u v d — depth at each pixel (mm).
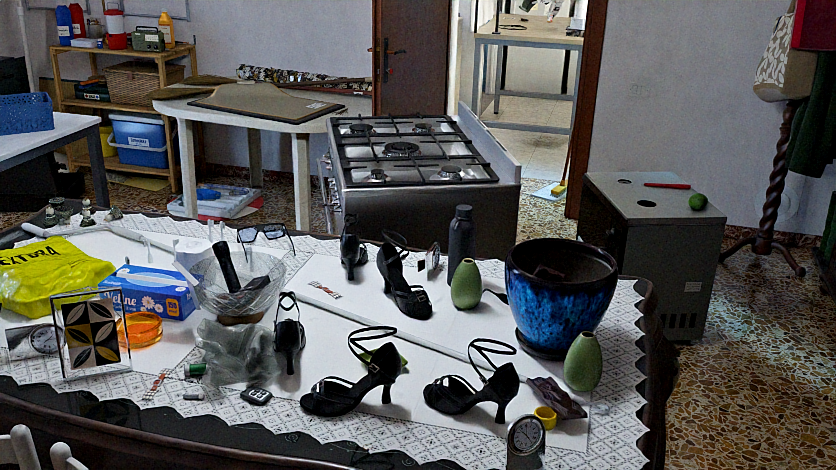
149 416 1557
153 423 1536
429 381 1692
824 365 3256
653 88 4292
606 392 1670
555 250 1888
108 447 1509
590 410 1609
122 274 1981
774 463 2673
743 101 4190
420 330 1892
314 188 5080
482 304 2021
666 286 3229
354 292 2065
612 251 3220
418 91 4256
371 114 4076
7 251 2122
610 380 1714
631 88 4317
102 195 3375
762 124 4209
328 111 4079
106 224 2397
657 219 3096
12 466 1592
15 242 2307
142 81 4766
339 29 4655
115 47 4705
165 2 4899
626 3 4161
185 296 1901
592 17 4219
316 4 4634
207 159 5264
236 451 1462
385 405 1608
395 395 1642
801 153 3629
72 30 4800
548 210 4819
